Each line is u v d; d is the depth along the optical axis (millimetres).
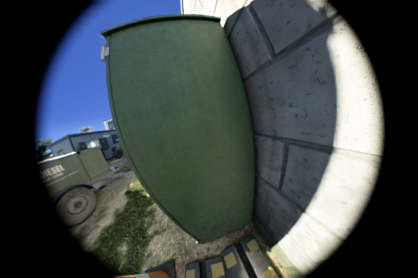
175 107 190
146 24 123
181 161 210
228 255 239
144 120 172
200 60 188
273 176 218
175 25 148
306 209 99
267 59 138
